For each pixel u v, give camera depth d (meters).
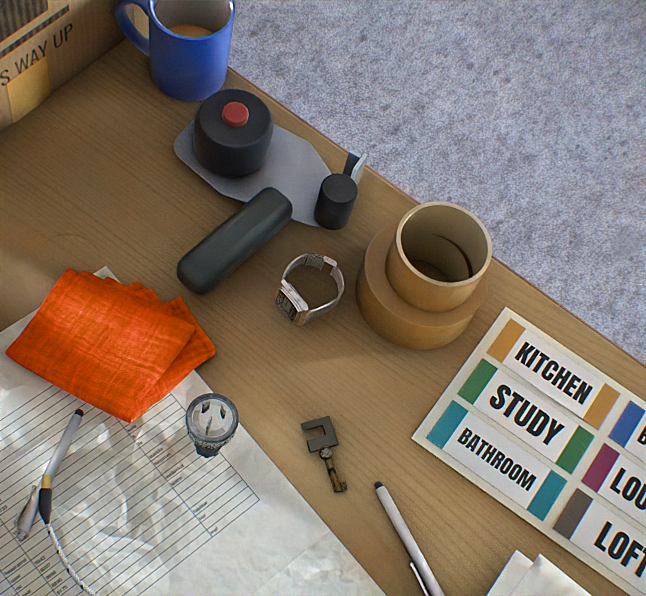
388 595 0.841
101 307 0.901
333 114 2.012
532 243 1.945
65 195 0.965
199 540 0.837
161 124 1.018
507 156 2.030
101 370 0.868
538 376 0.952
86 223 0.955
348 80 2.056
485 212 1.961
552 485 0.905
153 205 0.975
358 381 0.924
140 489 0.849
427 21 2.160
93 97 1.021
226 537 0.842
